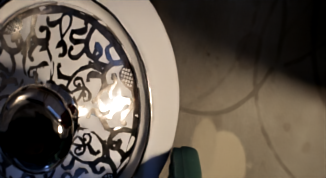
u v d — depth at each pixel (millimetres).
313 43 181
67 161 107
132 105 110
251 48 182
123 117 109
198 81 185
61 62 103
